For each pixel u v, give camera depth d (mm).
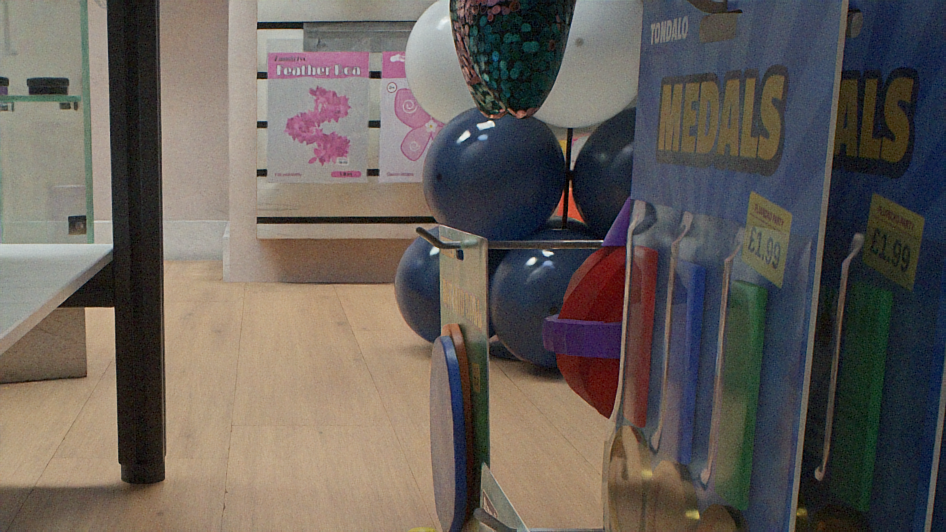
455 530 792
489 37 794
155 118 1263
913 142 283
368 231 2913
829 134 261
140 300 1318
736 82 311
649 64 381
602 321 588
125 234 1292
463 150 1863
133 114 1273
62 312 1881
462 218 1895
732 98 314
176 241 3455
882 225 298
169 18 3330
